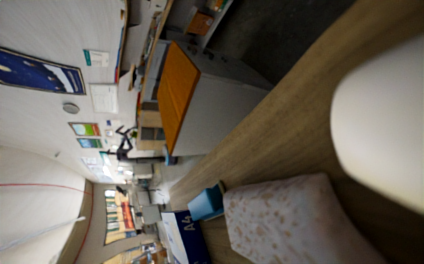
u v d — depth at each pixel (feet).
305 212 0.250
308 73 0.396
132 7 4.474
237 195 0.483
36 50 4.890
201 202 0.793
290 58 3.150
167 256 16.024
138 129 8.944
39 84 5.861
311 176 0.338
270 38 3.640
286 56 3.253
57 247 14.197
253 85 2.658
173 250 1.215
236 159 0.727
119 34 5.237
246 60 4.640
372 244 0.262
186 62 2.443
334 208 0.262
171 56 3.445
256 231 0.364
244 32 4.624
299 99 0.440
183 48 3.001
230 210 0.492
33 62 5.156
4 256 10.472
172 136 2.980
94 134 10.892
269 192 0.369
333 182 0.309
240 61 4.628
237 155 0.721
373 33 0.263
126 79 7.832
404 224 0.238
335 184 0.303
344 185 0.286
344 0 2.093
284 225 0.287
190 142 3.145
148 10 4.791
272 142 0.544
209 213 0.717
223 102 2.659
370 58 0.260
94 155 14.002
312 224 0.233
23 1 4.070
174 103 2.925
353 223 0.275
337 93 0.193
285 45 3.215
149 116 8.281
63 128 8.791
